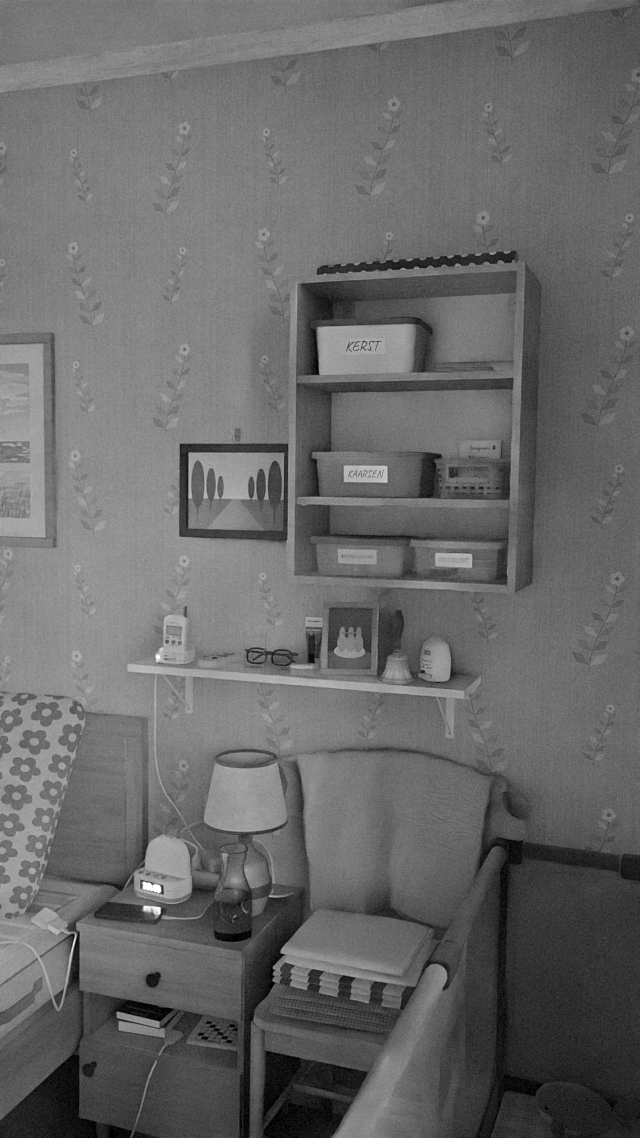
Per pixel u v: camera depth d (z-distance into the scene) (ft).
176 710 8.730
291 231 8.078
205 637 8.589
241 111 8.144
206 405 8.431
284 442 8.226
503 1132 7.323
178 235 8.403
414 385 7.391
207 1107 7.451
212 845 8.709
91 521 8.873
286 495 8.192
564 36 7.302
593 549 7.486
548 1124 7.424
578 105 7.303
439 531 7.841
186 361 8.462
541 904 7.805
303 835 8.421
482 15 7.432
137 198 8.501
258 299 8.212
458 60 7.557
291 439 7.363
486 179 7.550
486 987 7.997
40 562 9.076
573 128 7.325
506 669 7.762
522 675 7.725
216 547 8.494
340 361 7.337
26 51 8.364
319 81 7.916
